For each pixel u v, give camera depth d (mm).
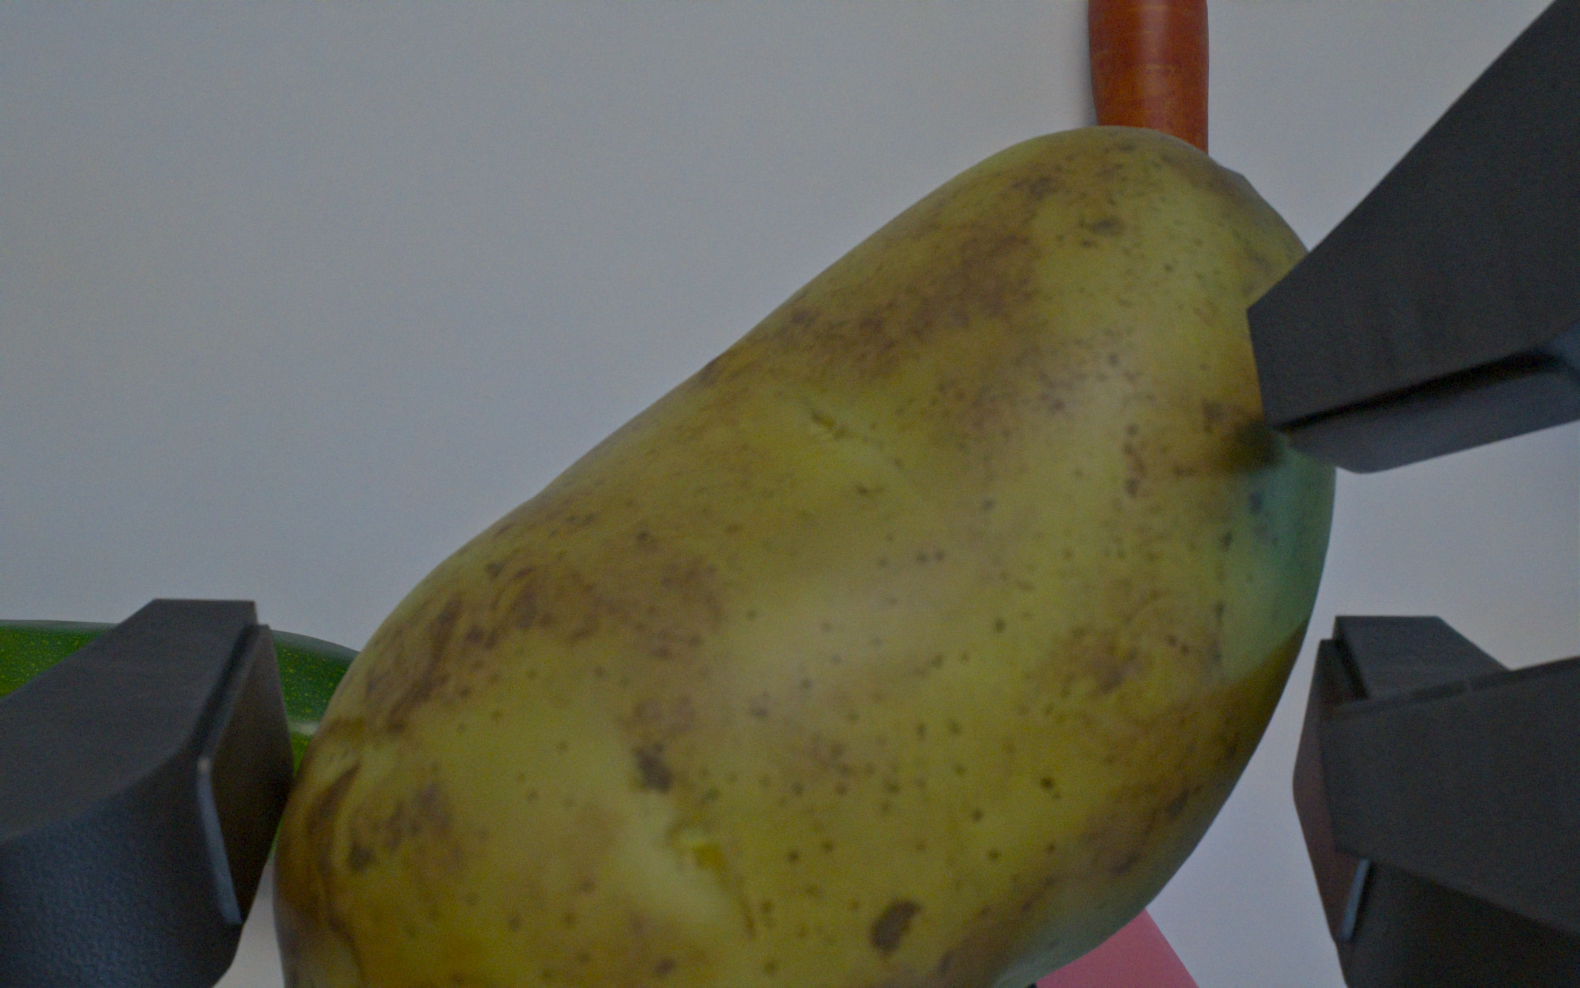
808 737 132
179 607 148
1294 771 153
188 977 138
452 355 460
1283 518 141
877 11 465
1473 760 114
